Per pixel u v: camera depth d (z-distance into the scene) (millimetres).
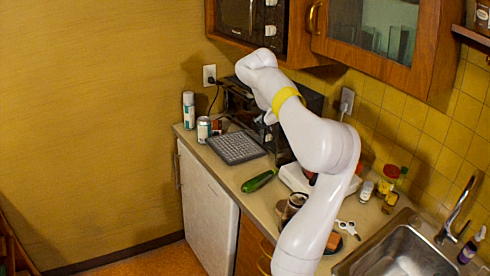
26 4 964
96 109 1330
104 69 1260
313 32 856
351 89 1164
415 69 586
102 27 1166
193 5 1296
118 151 1485
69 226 1556
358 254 792
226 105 1494
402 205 947
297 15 844
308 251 464
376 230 866
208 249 1568
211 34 1337
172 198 1800
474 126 645
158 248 1950
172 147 1624
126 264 1826
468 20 564
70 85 1220
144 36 1270
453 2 486
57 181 1399
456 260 658
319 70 1313
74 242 1624
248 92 1288
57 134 1293
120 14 1173
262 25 1024
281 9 905
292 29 861
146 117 1469
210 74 1508
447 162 779
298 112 491
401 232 874
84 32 1141
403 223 866
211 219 1399
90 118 1336
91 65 1224
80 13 1093
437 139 810
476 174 528
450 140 754
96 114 1341
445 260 683
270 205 1027
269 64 679
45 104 1203
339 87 1227
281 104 541
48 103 1208
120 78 1315
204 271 1777
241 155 1252
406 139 950
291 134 498
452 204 769
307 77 1403
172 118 1539
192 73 1467
